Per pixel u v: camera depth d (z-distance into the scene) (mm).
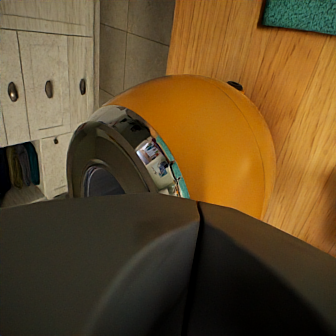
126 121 118
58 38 1431
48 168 1724
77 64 1594
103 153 128
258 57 203
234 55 216
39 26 1329
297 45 182
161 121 118
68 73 1566
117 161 121
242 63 213
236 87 194
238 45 212
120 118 120
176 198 66
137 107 124
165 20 1302
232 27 211
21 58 1323
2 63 1264
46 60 1434
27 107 1448
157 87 138
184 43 248
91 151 136
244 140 137
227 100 146
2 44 1232
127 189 120
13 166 1618
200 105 131
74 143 146
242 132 138
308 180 201
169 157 111
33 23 1302
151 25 1375
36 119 1519
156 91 134
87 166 141
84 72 1656
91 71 1686
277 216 227
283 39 187
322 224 202
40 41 1362
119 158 119
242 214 61
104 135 122
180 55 255
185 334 54
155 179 106
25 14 1264
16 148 1644
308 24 170
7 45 1250
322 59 174
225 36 217
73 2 1424
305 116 190
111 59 1689
